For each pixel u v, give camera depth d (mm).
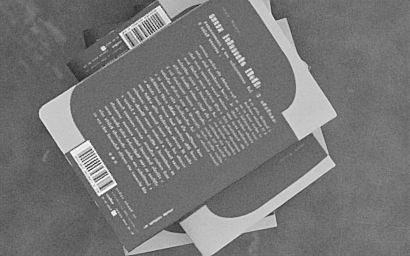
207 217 673
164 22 677
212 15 650
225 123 646
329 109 650
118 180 640
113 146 641
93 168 639
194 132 644
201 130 644
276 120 647
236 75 648
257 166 647
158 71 646
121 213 638
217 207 673
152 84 645
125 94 644
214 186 643
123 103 643
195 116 645
